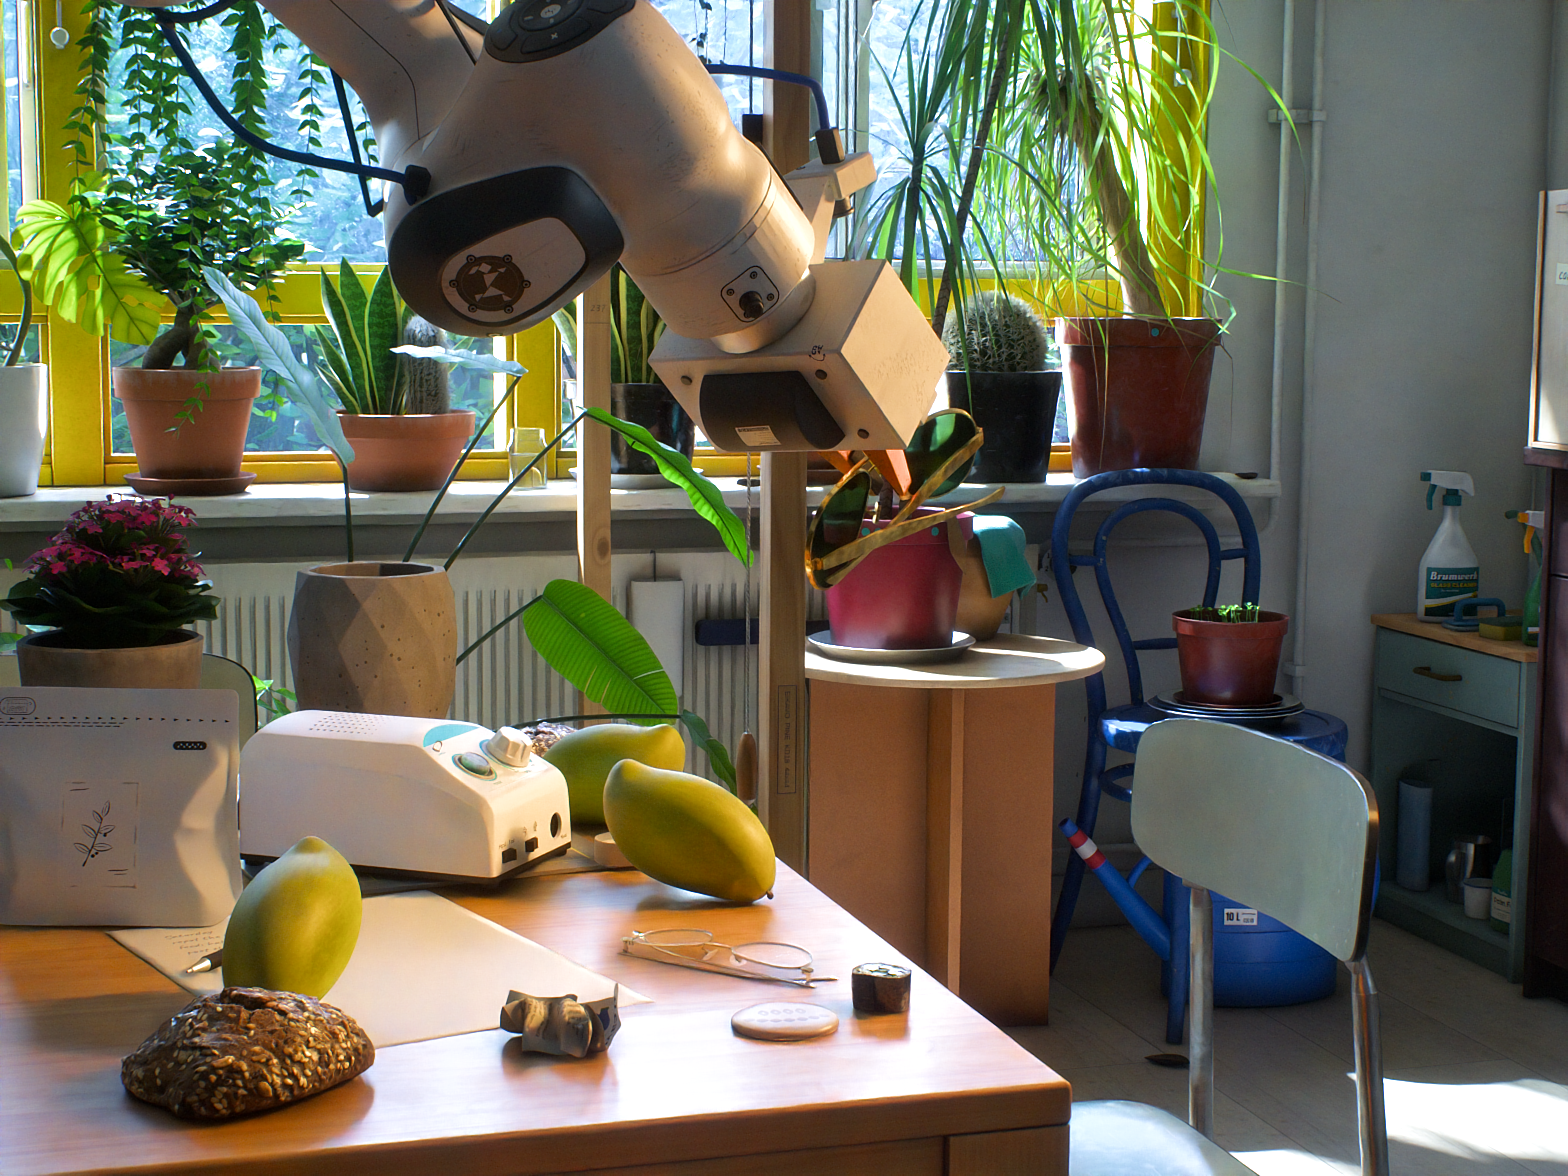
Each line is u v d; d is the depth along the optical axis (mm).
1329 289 4472
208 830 1505
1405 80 4466
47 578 1868
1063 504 4050
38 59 3847
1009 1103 1213
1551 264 3860
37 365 3802
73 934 1486
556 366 4148
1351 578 4556
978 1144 1212
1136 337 4123
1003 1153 1217
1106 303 4109
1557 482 3930
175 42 1145
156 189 3802
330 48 1209
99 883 1499
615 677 3178
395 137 1208
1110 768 4072
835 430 1258
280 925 1285
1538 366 3899
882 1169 1205
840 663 3668
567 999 1272
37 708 1514
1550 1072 3660
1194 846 1982
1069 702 4421
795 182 1291
